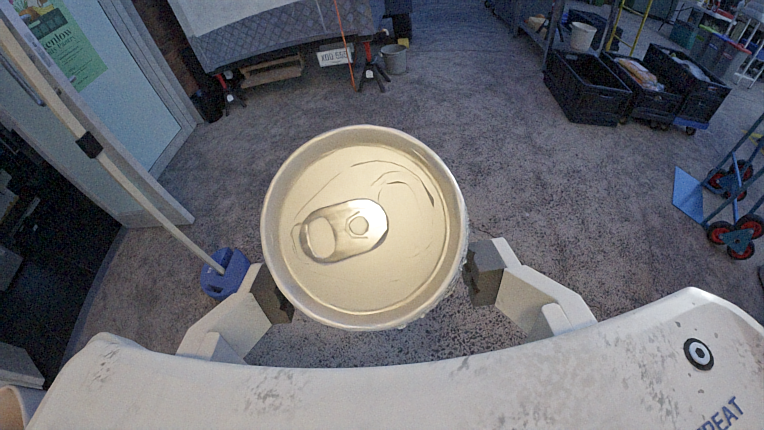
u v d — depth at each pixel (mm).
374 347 873
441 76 1880
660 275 761
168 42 1594
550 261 931
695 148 1087
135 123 1531
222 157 1728
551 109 1481
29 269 1557
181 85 1834
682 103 983
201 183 1600
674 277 733
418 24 2808
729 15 1322
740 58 1198
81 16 882
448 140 1425
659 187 997
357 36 1561
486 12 2973
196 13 1368
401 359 834
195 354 57
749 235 544
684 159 1059
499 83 1730
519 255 975
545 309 57
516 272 71
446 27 2633
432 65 2018
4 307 1295
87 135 449
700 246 757
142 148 1629
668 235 843
